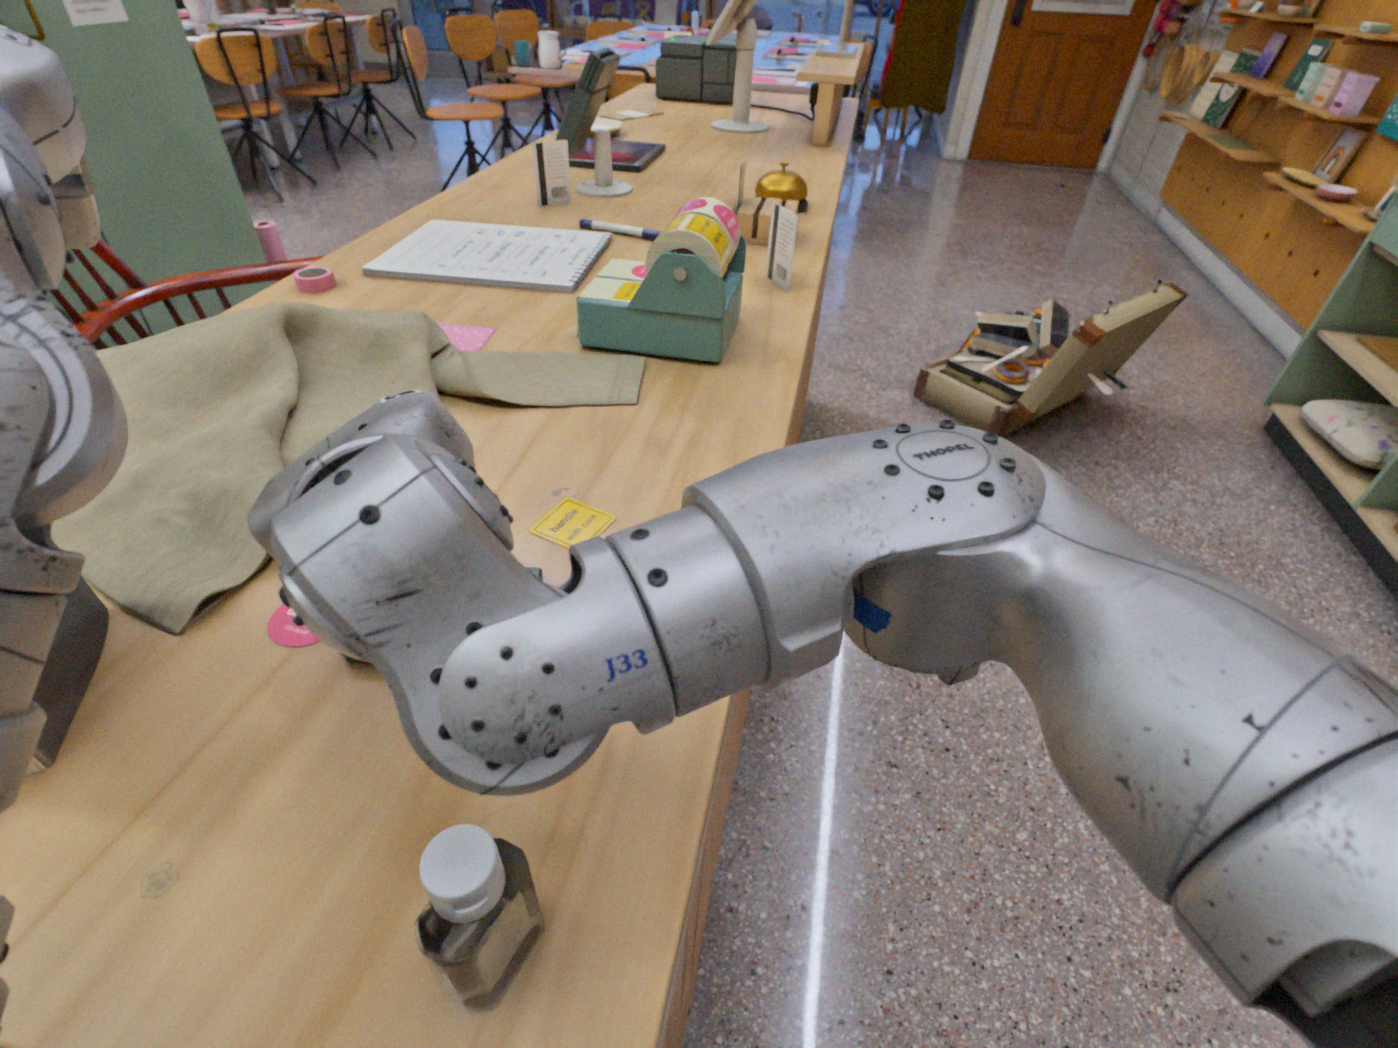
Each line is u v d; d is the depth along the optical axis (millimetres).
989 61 4914
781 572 187
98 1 1480
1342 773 126
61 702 346
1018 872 1216
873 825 1274
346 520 169
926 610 208
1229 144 3186
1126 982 1090
